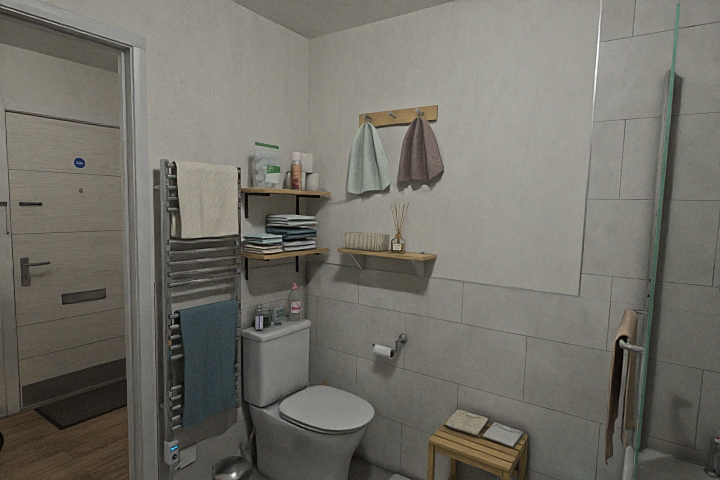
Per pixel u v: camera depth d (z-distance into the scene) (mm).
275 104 2290
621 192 1625
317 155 2484
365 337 2360
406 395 2232
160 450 1878
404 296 2200
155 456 1869
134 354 1785
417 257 1976
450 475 2068
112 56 2849
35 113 2811
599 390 1711
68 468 2287
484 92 1906
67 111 2960
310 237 2323
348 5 2029
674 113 1517
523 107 1815
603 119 1643
